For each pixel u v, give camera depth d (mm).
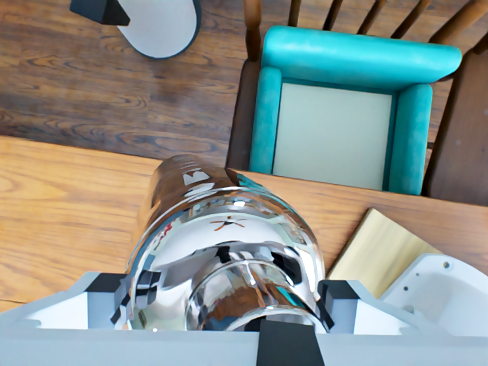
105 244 402
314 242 138
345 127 614
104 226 402
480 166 720
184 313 119
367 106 614
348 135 614
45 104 1149
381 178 616
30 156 400
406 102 572
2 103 1146
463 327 319
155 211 138
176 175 178
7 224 400
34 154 400
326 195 407
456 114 718
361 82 580
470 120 718
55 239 401
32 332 65
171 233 119
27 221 400
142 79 1155
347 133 614
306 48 480
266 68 547
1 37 1144
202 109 1160
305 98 612
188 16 1020
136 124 1156
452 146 718
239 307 96
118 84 1154
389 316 96
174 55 1146
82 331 67
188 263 116
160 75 1156
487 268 412
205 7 1157
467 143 719
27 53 1147
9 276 400
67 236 401
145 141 1157
